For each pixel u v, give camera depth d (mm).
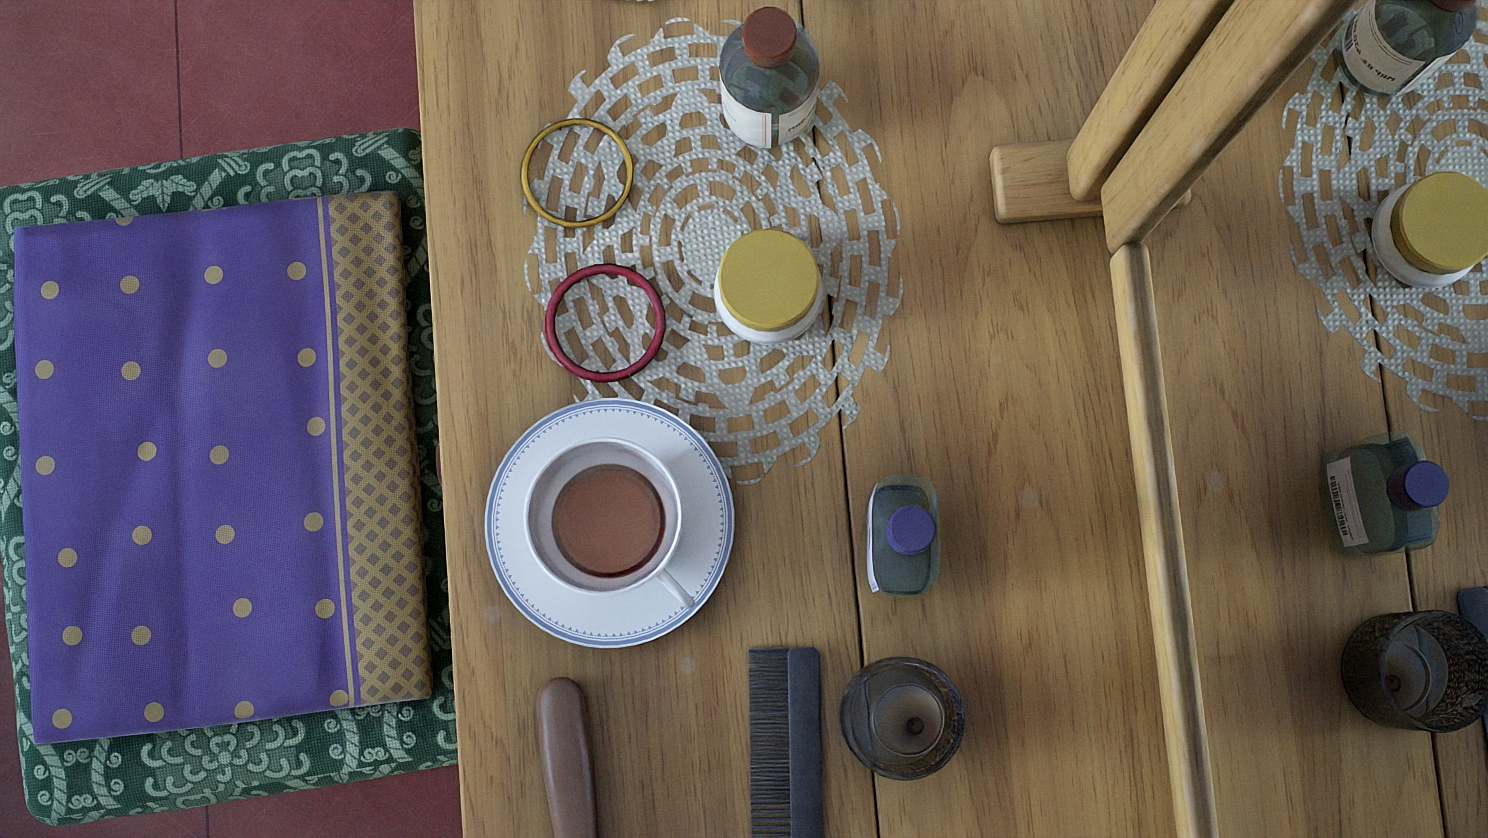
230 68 1979
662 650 1176
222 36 1984
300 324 1456
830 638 1178
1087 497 1192
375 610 1423
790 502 1191
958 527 1189
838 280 1213
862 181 1224
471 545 1186
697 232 1217
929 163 1226
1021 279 1214
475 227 1218
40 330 1445
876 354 1205
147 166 1524
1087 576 1184
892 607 1181
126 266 1456
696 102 1231
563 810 1143
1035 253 1217
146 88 1975
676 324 1207
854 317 1210
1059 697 1172
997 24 1241
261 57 1981
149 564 1423
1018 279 1214
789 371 1204
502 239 1217
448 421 1198
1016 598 1182
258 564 1427
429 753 1445
